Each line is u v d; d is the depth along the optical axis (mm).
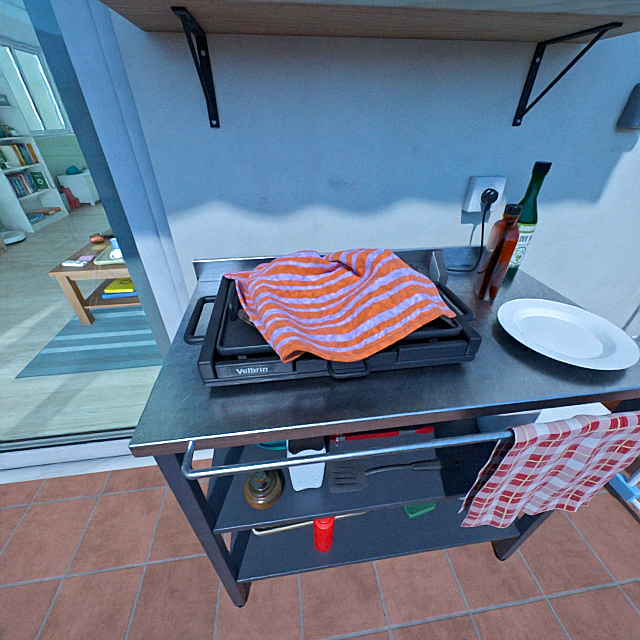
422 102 662
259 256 793
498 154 745
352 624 868
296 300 528
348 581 948
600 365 504
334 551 848
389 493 675
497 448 480
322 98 634
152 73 577
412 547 856
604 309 1101
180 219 732
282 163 693
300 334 438
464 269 864
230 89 606
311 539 873
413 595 920
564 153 765
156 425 430
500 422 743
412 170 739
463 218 828
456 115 685
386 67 619
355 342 456
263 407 456
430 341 536
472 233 857
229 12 441
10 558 998
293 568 817
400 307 461
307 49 587
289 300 525
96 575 961
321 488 684
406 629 859
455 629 859
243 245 788
